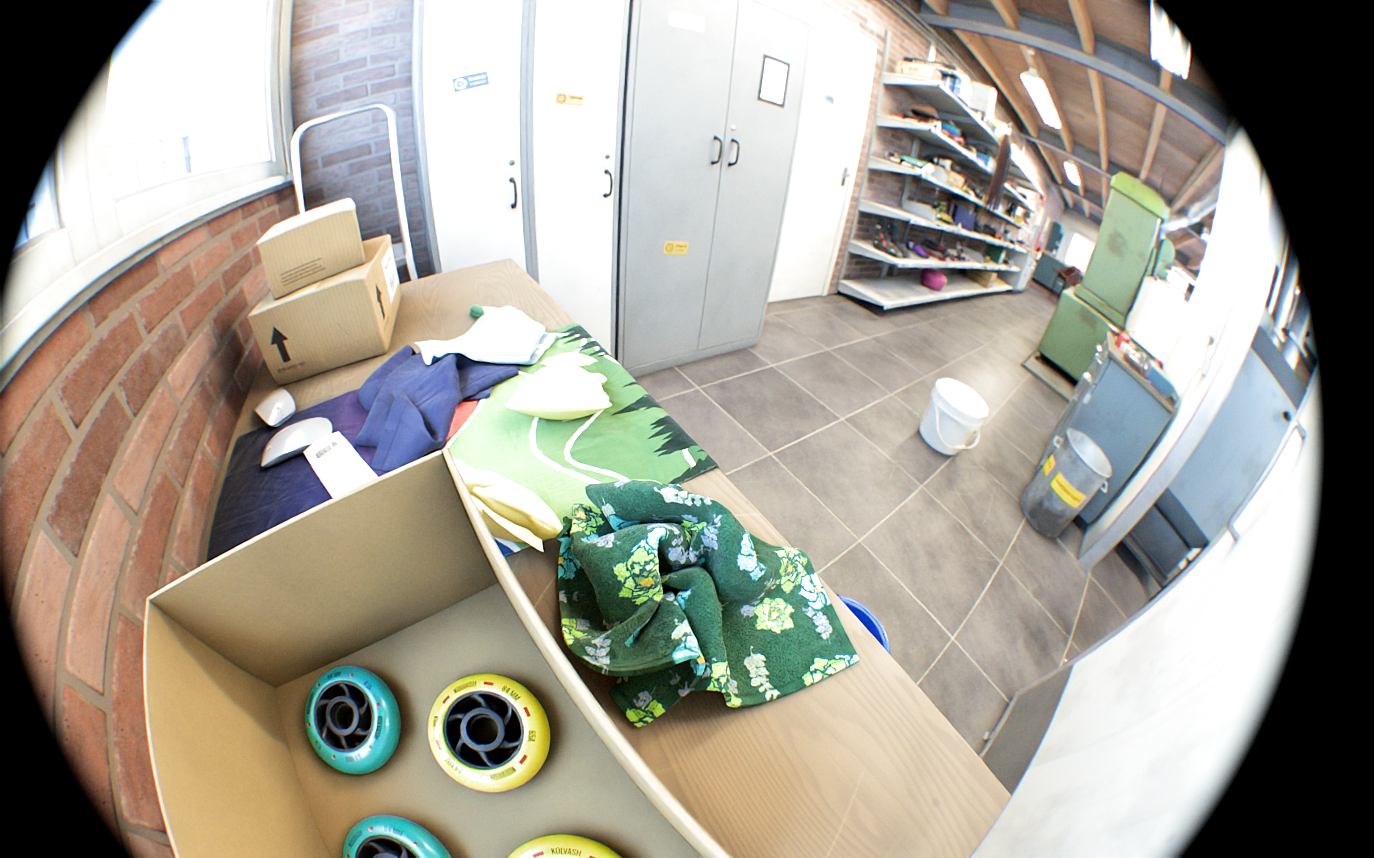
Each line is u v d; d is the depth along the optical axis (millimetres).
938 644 1013
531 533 306
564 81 942
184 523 281
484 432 439
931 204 3080
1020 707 723
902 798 184
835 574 1221
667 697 240
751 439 1681
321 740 166
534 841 156
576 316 1570
